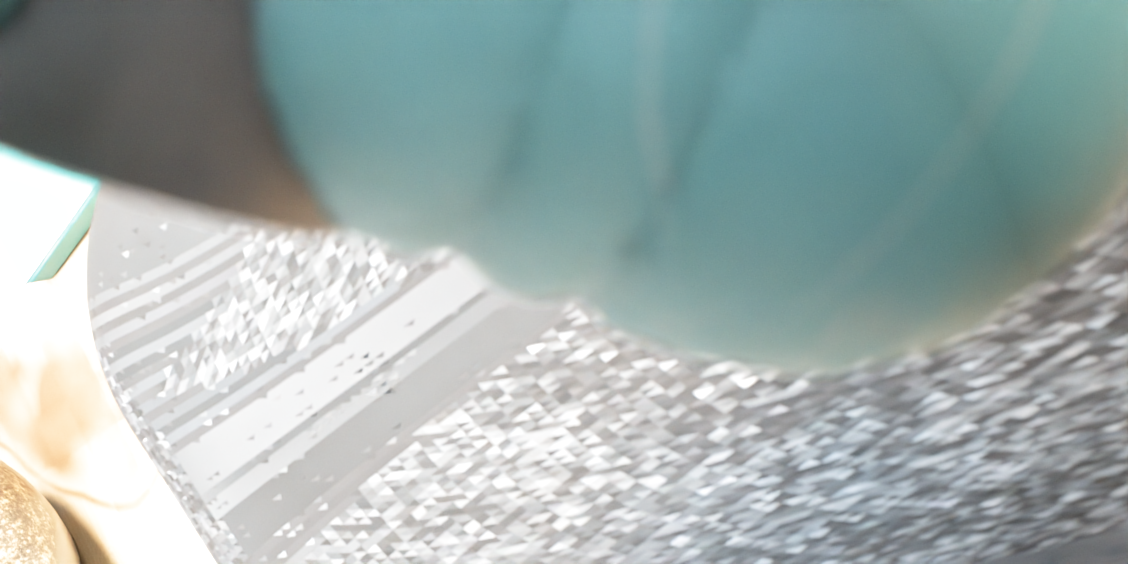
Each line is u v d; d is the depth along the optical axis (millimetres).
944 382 73
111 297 126
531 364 91
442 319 95
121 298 124
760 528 87
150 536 307
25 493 291
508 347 92
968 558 83
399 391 101
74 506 328
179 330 118
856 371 76
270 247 105
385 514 108
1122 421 70
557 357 89
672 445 86
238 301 110
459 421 98
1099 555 82
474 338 94
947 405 74
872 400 76
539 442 94
